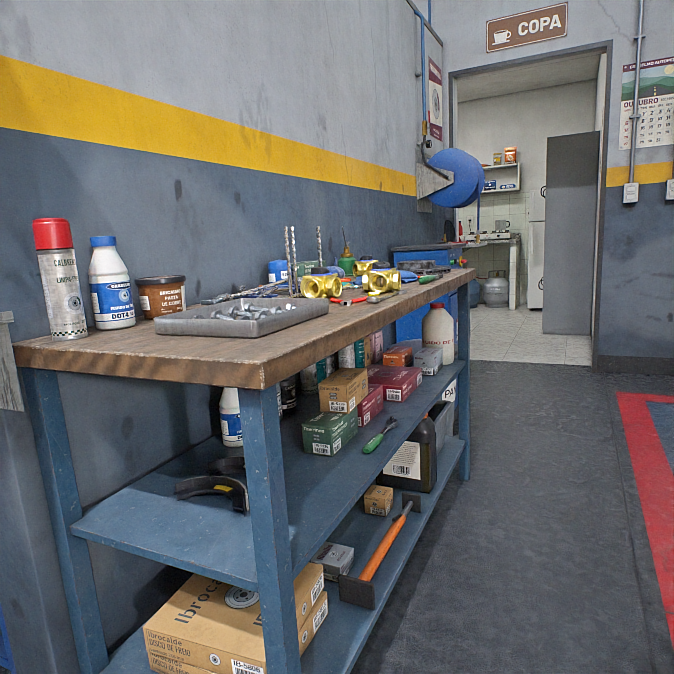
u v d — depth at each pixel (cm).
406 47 275.7
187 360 67.4
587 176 431.4
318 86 185.7
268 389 67.2
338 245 206.1
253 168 150.6
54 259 82.7
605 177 319.0
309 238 183.6
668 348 323.7
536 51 321.3
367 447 116.4
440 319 187.1
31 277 90.4
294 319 86.4
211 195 133.8
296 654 76.9
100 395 104.5
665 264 314.9
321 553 127.6
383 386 152.3
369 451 116.1
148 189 114.2
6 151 85.7
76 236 98.2
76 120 97.3
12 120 86.4
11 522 92.9
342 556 125.9
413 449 160.6
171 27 118.8
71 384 98.3
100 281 91.4
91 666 99.1
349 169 213.3
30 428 91.2
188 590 106.6
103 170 103.2
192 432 130.3
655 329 324.7
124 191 108.2
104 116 103.0
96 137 101.5
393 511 153.3
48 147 92.4
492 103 635.0
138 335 86.4
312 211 184.9
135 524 92.6
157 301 102.9
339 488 101.4
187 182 125.4
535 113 616.3
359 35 217.8
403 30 270.2
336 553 127.2
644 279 321.6
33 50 89.2
